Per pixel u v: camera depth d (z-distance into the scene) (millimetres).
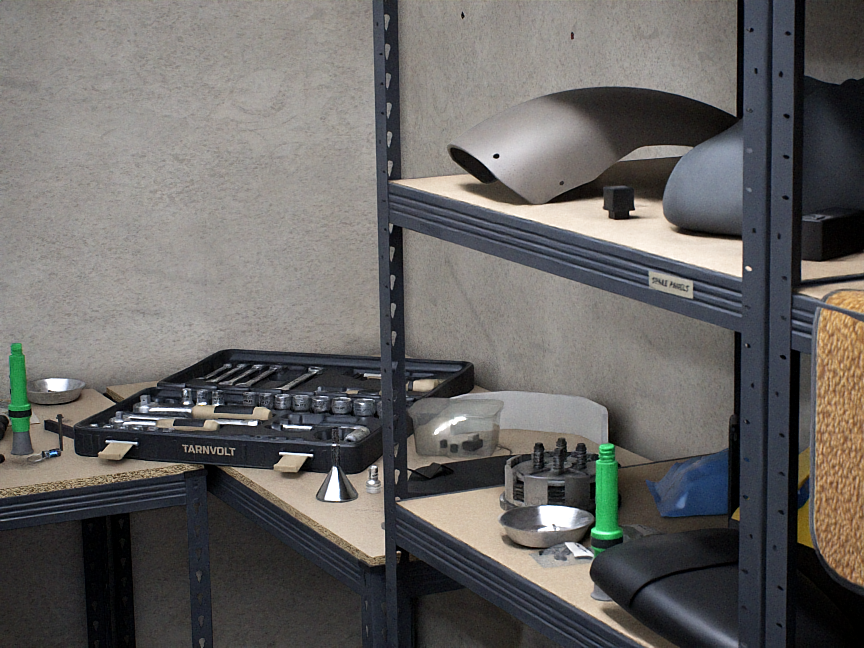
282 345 4250
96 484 3475
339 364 4090
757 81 2089
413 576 3068
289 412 3726
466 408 3691
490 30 3897
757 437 2151
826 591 2496
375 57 2869
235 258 4177
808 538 2601
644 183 2833
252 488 3431
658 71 3407
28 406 3595
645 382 3539
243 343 4214
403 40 4226
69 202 4018
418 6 4151
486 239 2641
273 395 3793
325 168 4225
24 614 4116
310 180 4216
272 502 3358
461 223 2698
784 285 2083
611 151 2680
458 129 4052
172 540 4220
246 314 4206
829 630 2326
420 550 2905
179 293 4140
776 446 2123
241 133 4139
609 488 2543
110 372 4108
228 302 4186
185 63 4068
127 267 4087
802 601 2378
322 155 4218
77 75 3983
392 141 2907
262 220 4187
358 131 4242
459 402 3677
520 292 3897
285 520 3318
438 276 4193
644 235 2428
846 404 2009
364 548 3072
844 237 2272
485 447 3602
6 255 3984
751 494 2171
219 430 3613
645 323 3520
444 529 2860
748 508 2179
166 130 4074
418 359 4044
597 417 3600
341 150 4233
